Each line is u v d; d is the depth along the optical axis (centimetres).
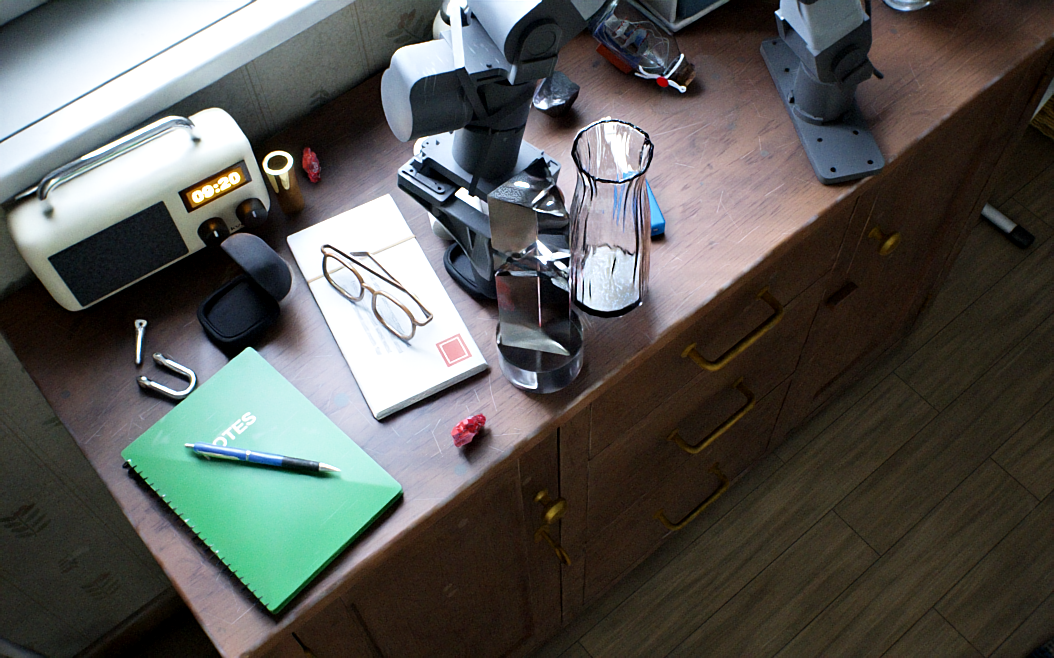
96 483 144.8
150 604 175.5
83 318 109.1
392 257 110.5
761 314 129.6
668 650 177.5
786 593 181.7
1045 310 207.5
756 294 123.2
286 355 106.7
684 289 109.7
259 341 107.5
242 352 105.6
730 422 139.2
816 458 193.4
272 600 93.6
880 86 122.3
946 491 190.1
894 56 124.4
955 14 127.5
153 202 102.0
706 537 186.7
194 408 102.7
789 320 139.2
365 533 97.7
